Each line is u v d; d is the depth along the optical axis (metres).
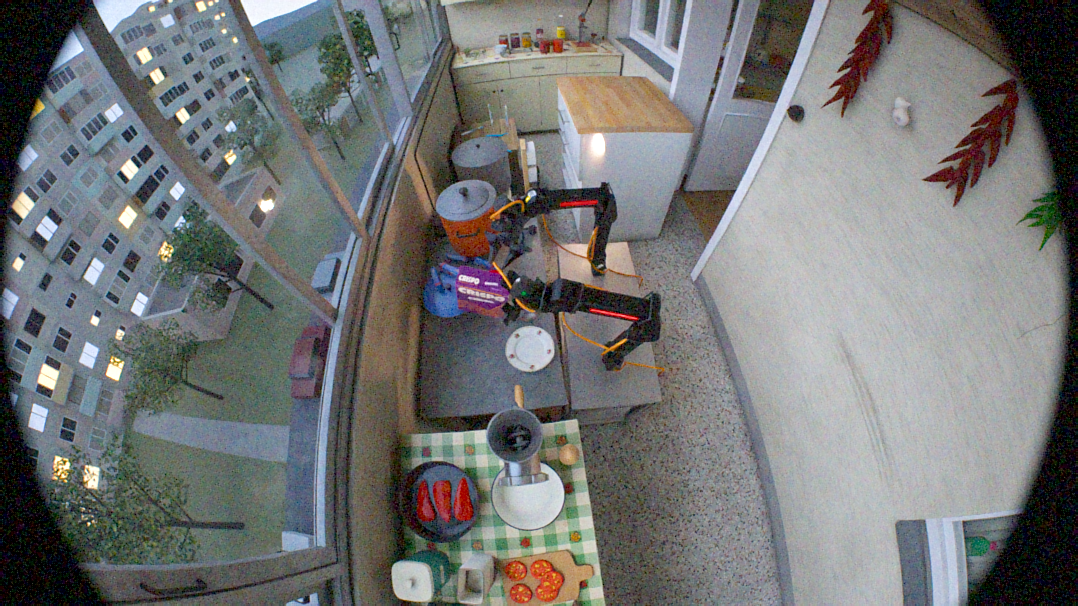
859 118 0.597
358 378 0.728
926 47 0.278
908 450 0.499
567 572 0.622
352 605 0.425
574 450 0.660
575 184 2.123
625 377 1.087
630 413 1.349
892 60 0.399
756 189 1.225
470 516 0.715
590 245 1.209
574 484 0.762
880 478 0.584
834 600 0.585
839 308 0.840
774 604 0.889
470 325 1.220
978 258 0.308
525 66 2.369
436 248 1.446
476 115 2.738
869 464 0.645
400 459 0.847
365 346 0.787
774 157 1.055
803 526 0.911
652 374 1.084
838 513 0.734
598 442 1.507
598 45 2.460
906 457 0.500
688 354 1.723
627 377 1.086
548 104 2.725
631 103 1.559
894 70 0.408
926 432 0.446
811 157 0.855
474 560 0.602
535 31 2.476
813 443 0.950
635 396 1.047
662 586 1.071
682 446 1.451
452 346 1.176
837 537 0.701
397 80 1.243
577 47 2.362
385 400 0.843
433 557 0.607
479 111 2.705
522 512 0.726
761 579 0.990
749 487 1.279
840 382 0.834
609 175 1.684
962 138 0.283
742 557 1.082
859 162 0.651
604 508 1.323
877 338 0.672
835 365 0.864
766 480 1.243
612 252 1.389
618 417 1.432
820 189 0.851
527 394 1.064
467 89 2.491
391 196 1.105
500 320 1.225
